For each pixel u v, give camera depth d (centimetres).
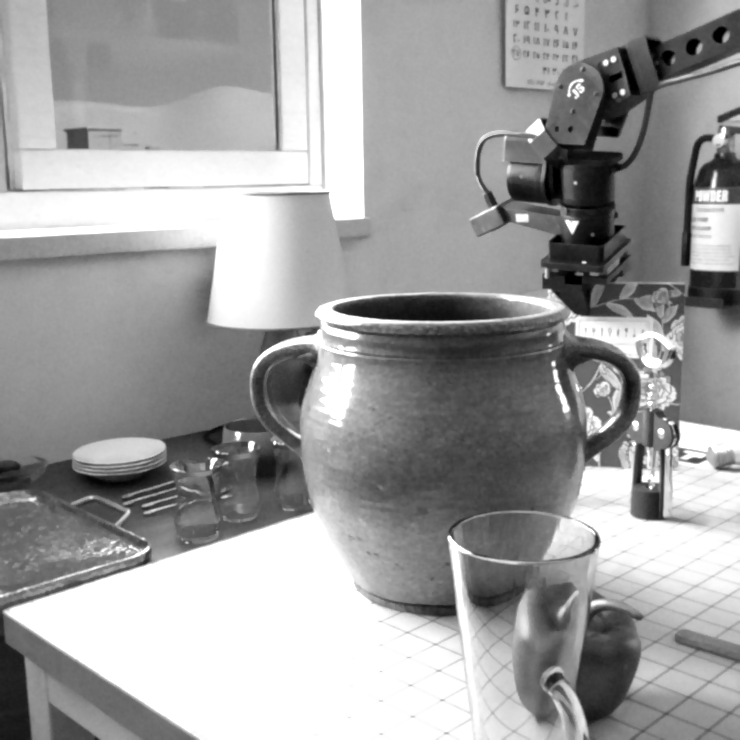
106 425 139.8
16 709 91.0
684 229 207.6
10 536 105.5
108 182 146.5
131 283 139.7
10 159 139.5
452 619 76.3
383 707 63.8
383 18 165.2
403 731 61.0
